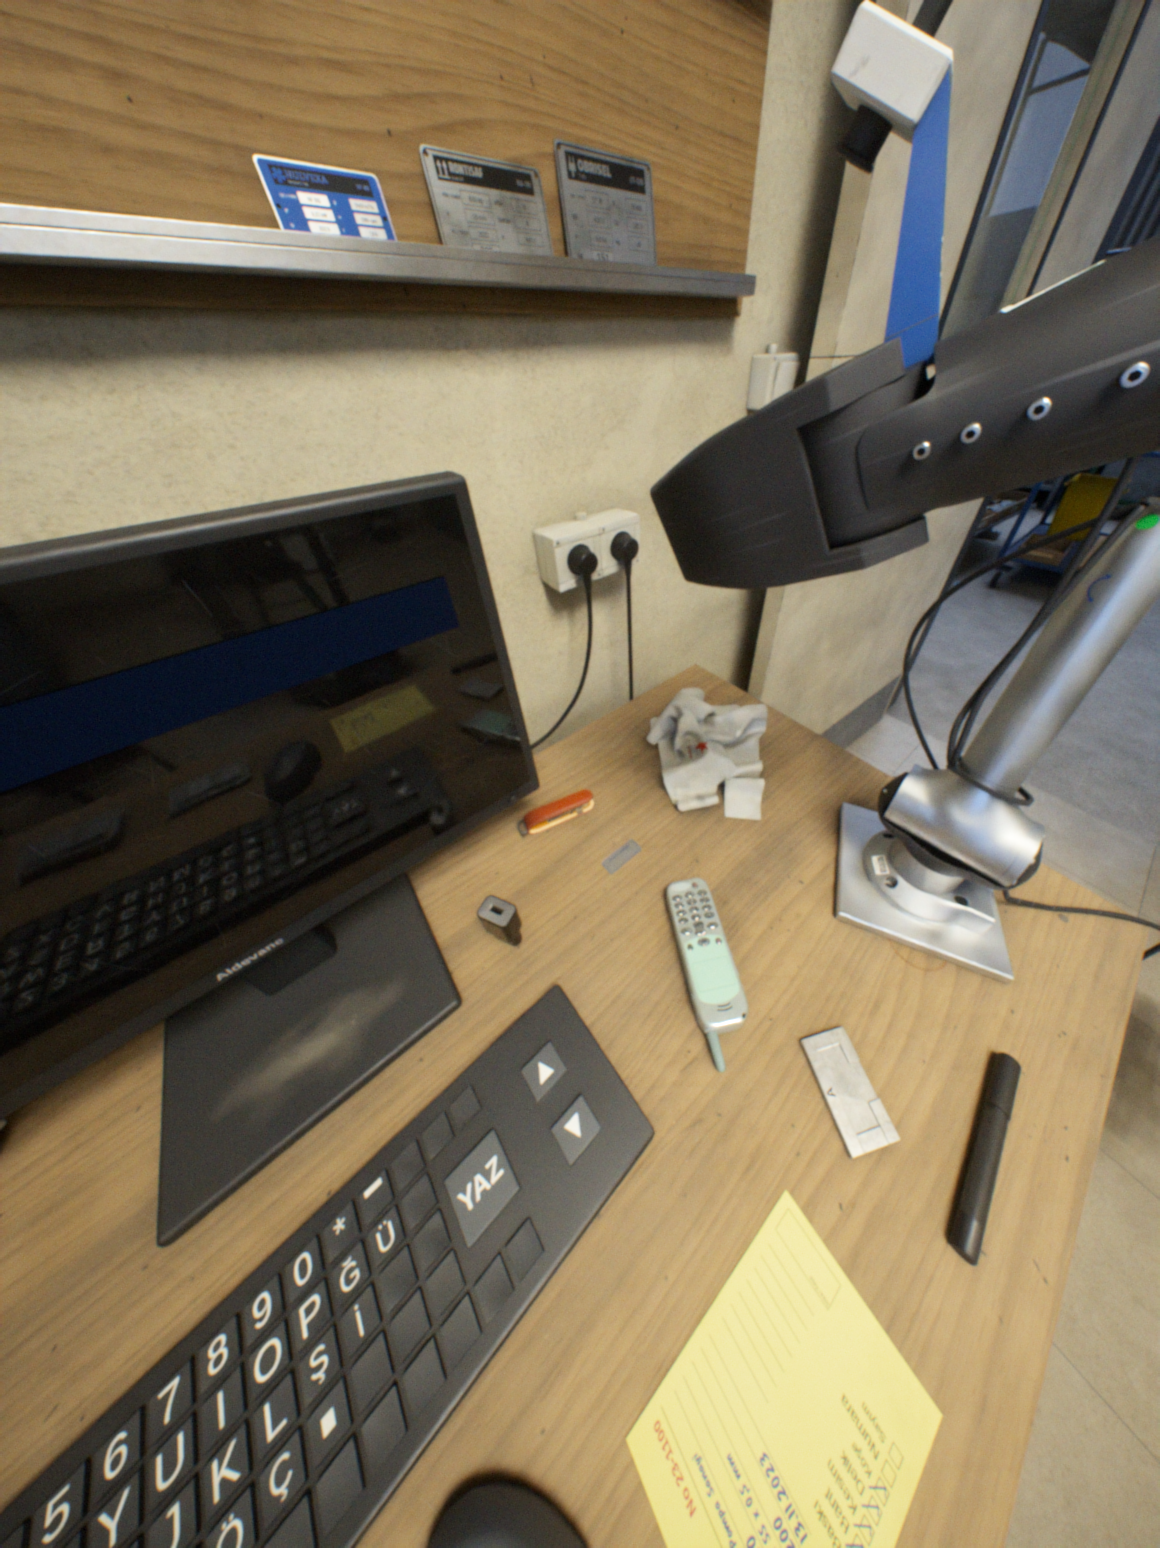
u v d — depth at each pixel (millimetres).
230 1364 251
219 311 317
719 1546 218
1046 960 418
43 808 221
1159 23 689
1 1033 254
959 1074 355
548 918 464
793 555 212
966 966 412
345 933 446
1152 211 7229
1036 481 167
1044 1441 616
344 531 250
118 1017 294
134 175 264
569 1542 213
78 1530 219
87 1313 278
